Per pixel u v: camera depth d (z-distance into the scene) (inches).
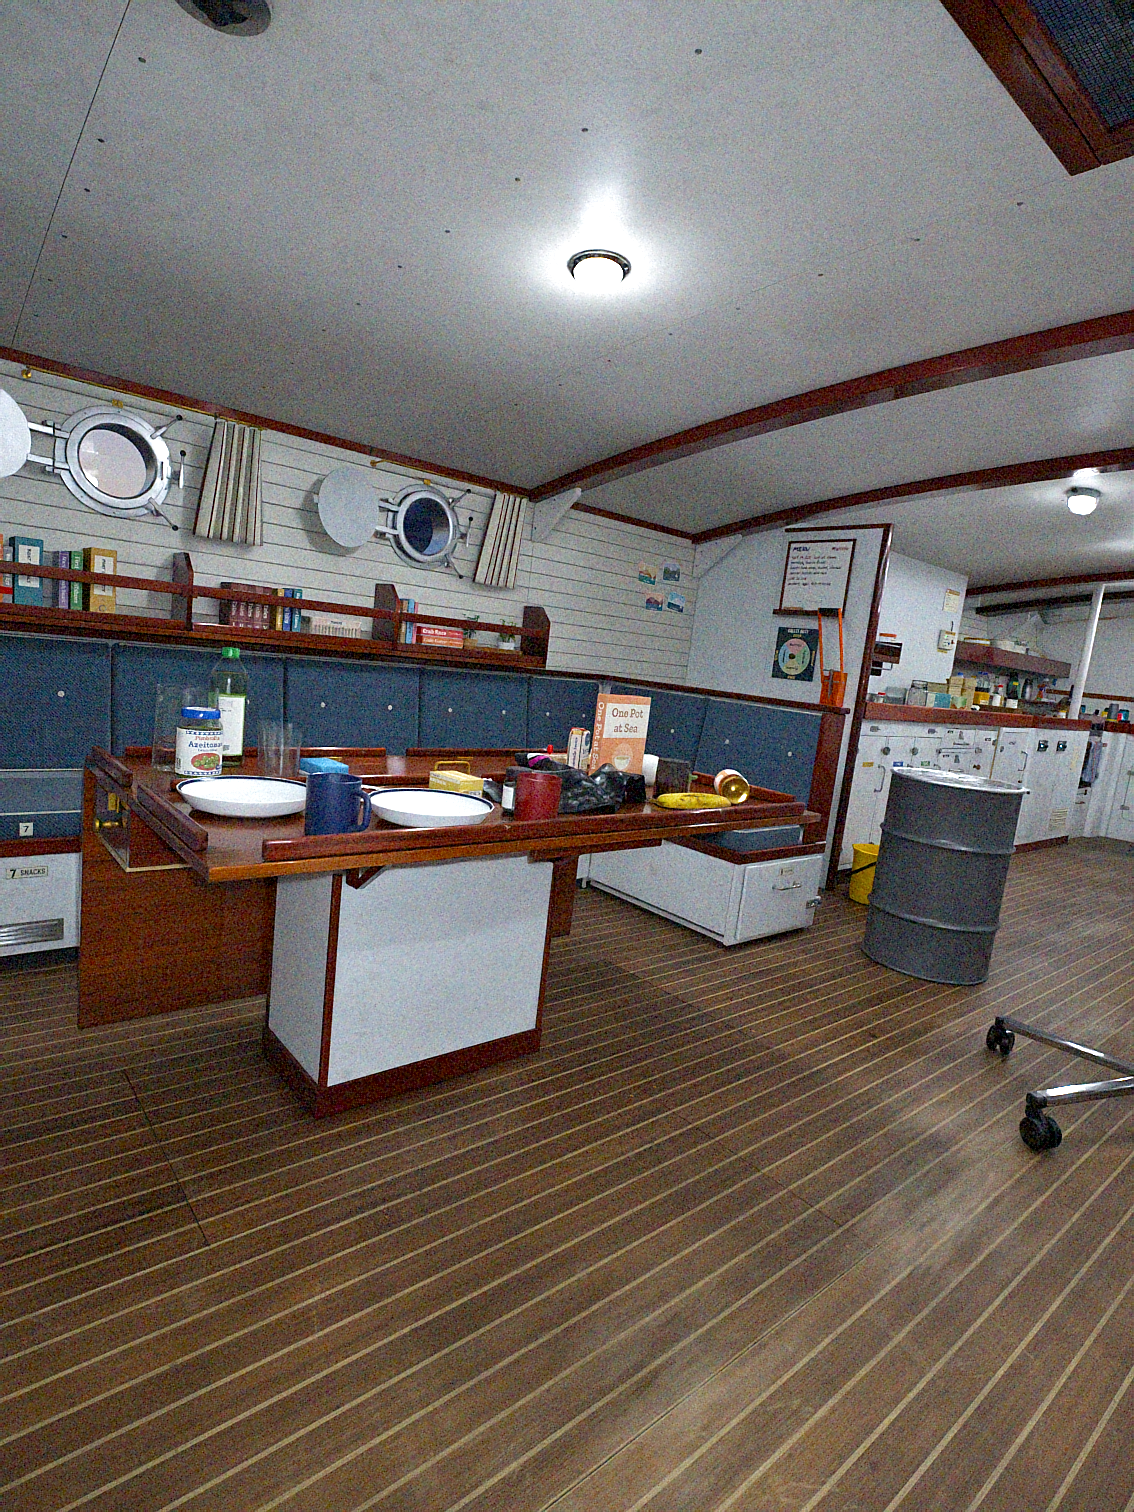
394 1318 49.11
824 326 86.64
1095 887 188.90
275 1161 62.11
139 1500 37.61
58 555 100.70
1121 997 118.10
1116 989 121.26
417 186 66.82
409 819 50.48
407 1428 42.41
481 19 49.58
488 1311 50.39
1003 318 81.72
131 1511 37.12
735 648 176.69
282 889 73.85
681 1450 42.86
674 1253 57.08
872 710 156.70
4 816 85.51
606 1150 68.08
